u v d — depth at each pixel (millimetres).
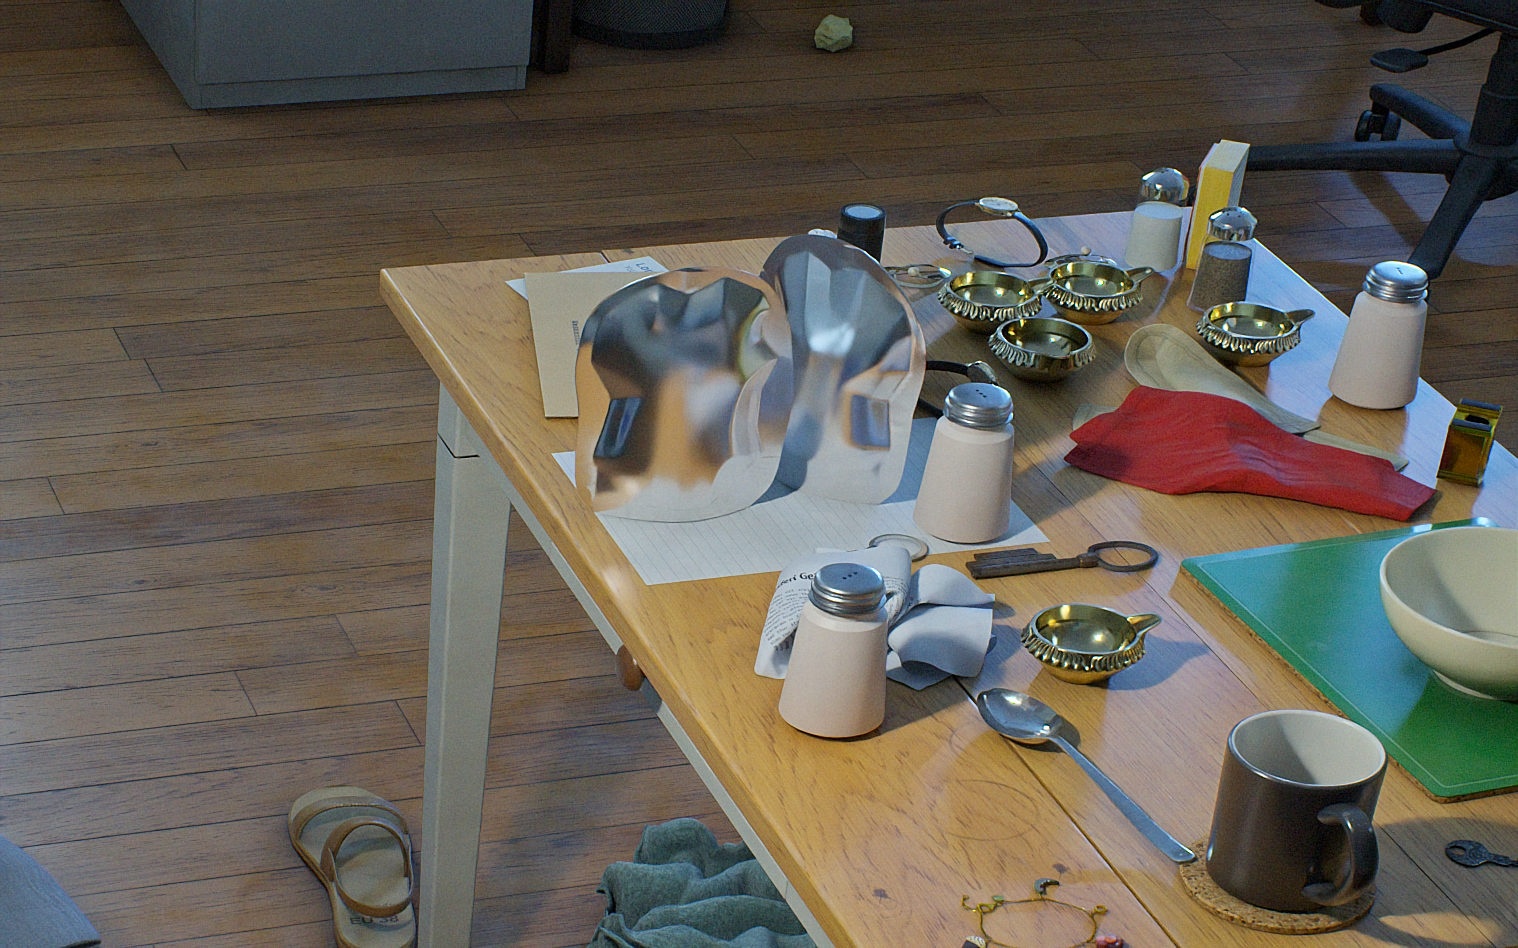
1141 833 1986
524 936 3026
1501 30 4072
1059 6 5074
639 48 4809
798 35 4902
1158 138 4672
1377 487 2352
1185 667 2159
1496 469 2418
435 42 4560
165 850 3098
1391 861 1991
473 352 2460
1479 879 1981
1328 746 1950
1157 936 1911
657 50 4815
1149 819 1995
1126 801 2006
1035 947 1894
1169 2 5121
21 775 3183
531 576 3557
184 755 3230
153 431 3765
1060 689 2126
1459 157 4363
